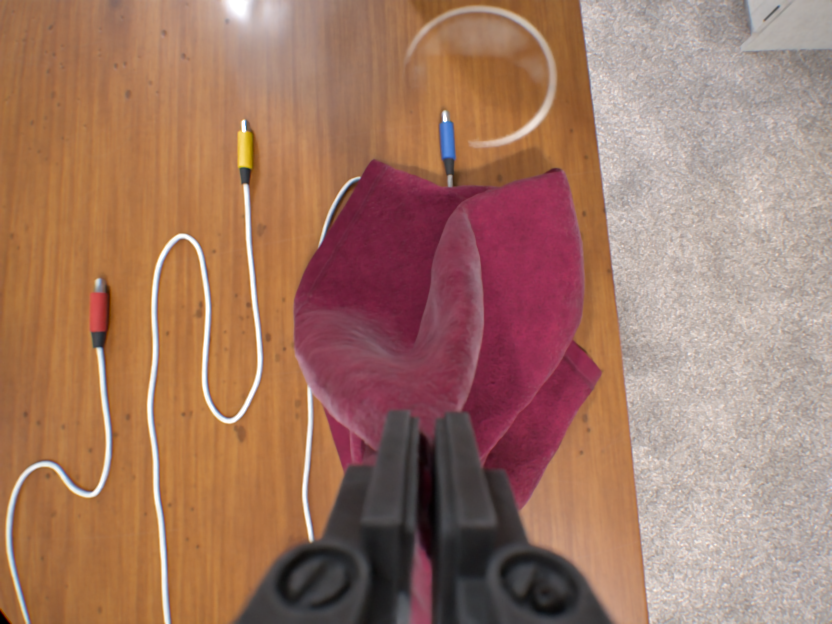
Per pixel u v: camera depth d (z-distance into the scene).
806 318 1.092
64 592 0.228
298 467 0.234
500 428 0.211
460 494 0.058
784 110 1.156
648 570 1.029
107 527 0.232
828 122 1.151
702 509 1.043
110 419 0.238
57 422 0.238
